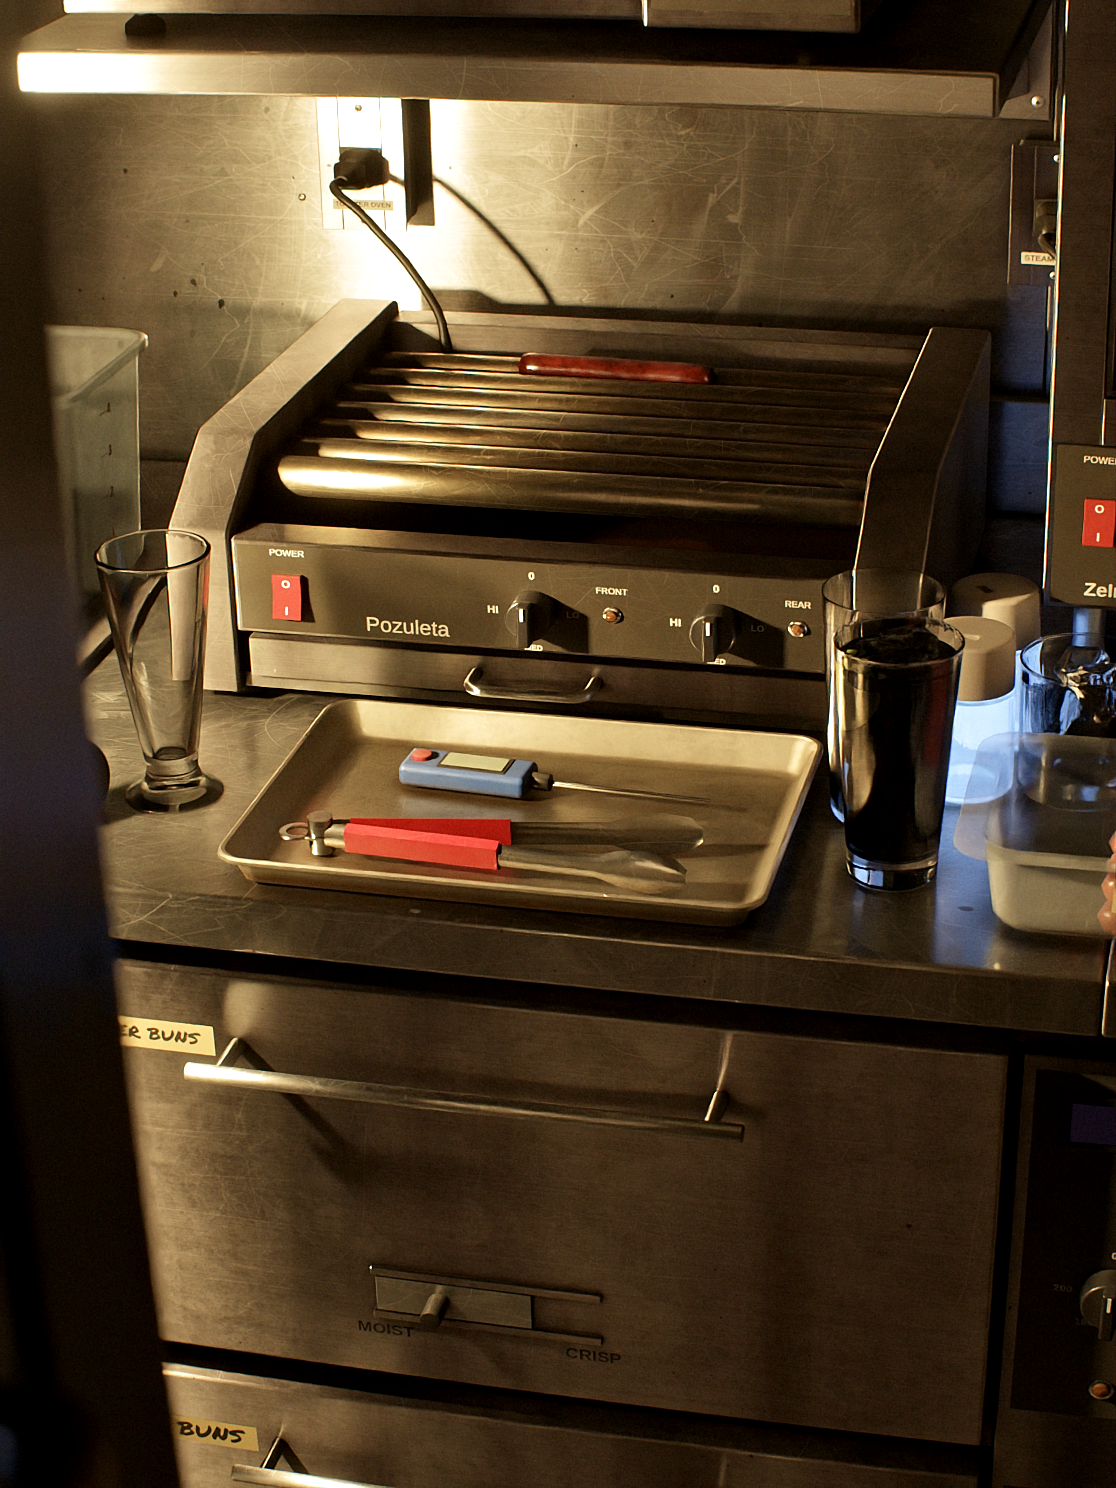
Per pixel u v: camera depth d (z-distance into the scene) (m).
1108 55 1.657
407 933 1.696
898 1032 1.675
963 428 1.975
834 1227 1.731
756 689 1.864
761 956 1.647
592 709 1.908
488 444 1.990
